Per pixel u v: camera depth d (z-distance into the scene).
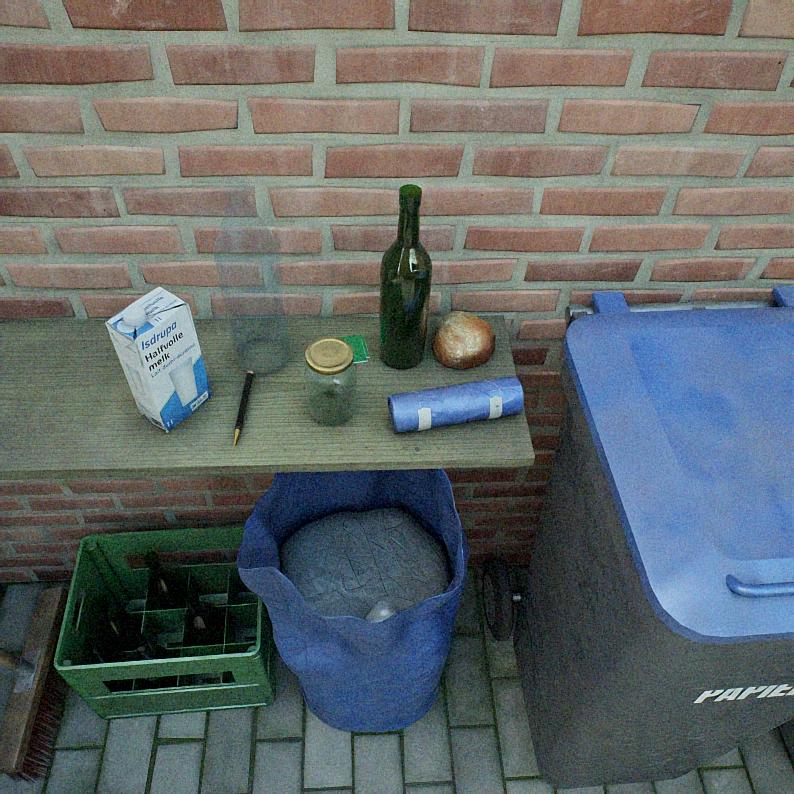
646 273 1.154
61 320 1.161
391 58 0.865
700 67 0.895
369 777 1.564
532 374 1.324
